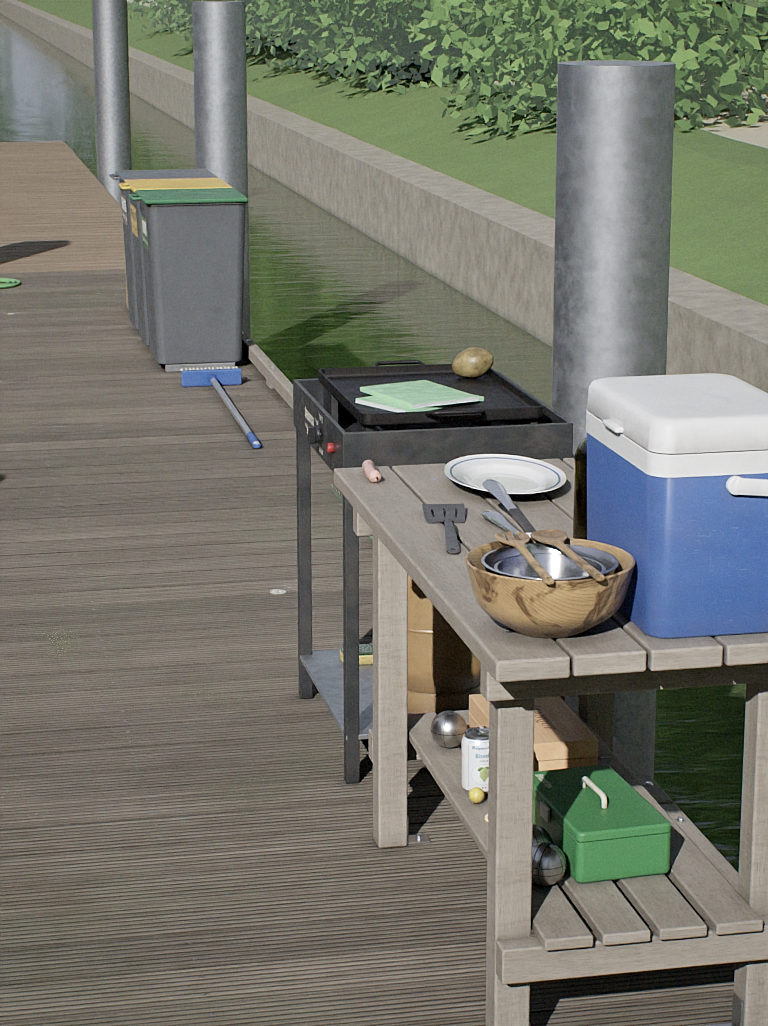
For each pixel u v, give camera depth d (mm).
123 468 7809
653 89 5109
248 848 4499
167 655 5733
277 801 4748
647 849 3749
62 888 4307
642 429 3356
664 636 3388
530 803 3528
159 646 5808
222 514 7169
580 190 5174
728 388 3545
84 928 4131
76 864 4421
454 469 4401
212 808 4709
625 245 5173
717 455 3325
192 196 9507
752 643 3371
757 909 3659
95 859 4445
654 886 3724
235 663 5668
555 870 3692
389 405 4839
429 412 4705
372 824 4622
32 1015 3793
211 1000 3847
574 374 5282
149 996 3862
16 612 6107
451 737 4336
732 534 3364
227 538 6876
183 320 9563
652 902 3662
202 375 9266
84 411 8778
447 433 4697
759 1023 3711
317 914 4190
